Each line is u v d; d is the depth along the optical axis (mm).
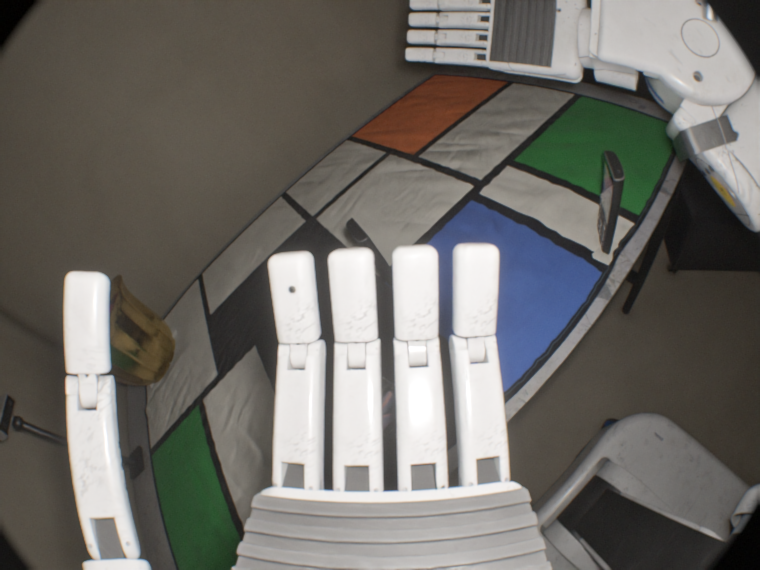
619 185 221
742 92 64
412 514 62
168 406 540
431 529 58
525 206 397
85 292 63
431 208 482
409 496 70
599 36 118
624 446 442
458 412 92
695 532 136
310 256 99
